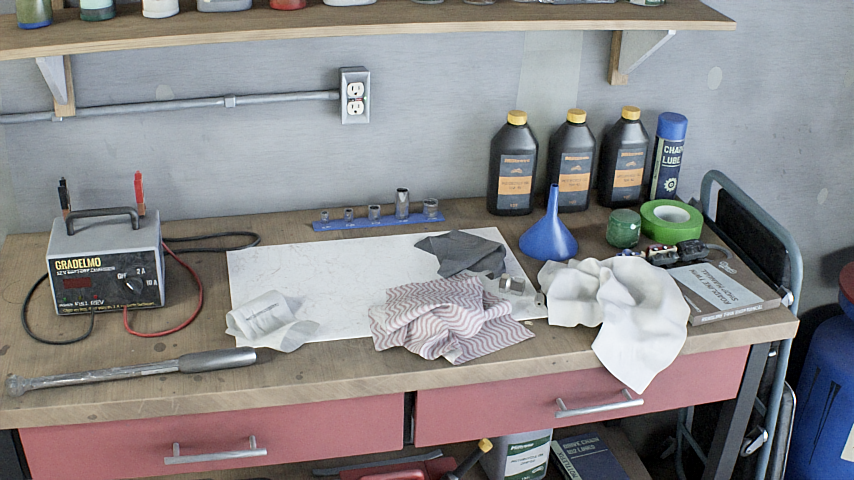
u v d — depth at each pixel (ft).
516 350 5.172
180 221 6.306
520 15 5.403
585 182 6.547
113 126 5.899
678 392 5.601
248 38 4.967
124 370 4.727
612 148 6.515
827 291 8.247
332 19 5.171
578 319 5.350
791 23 6.750
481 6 5.539
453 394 5.156
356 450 5.191
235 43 5.841
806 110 7.181
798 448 7.817
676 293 5.549
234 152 6.206
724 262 5.976
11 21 5.118
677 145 6.611
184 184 6.227
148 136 5.996
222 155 6.195
